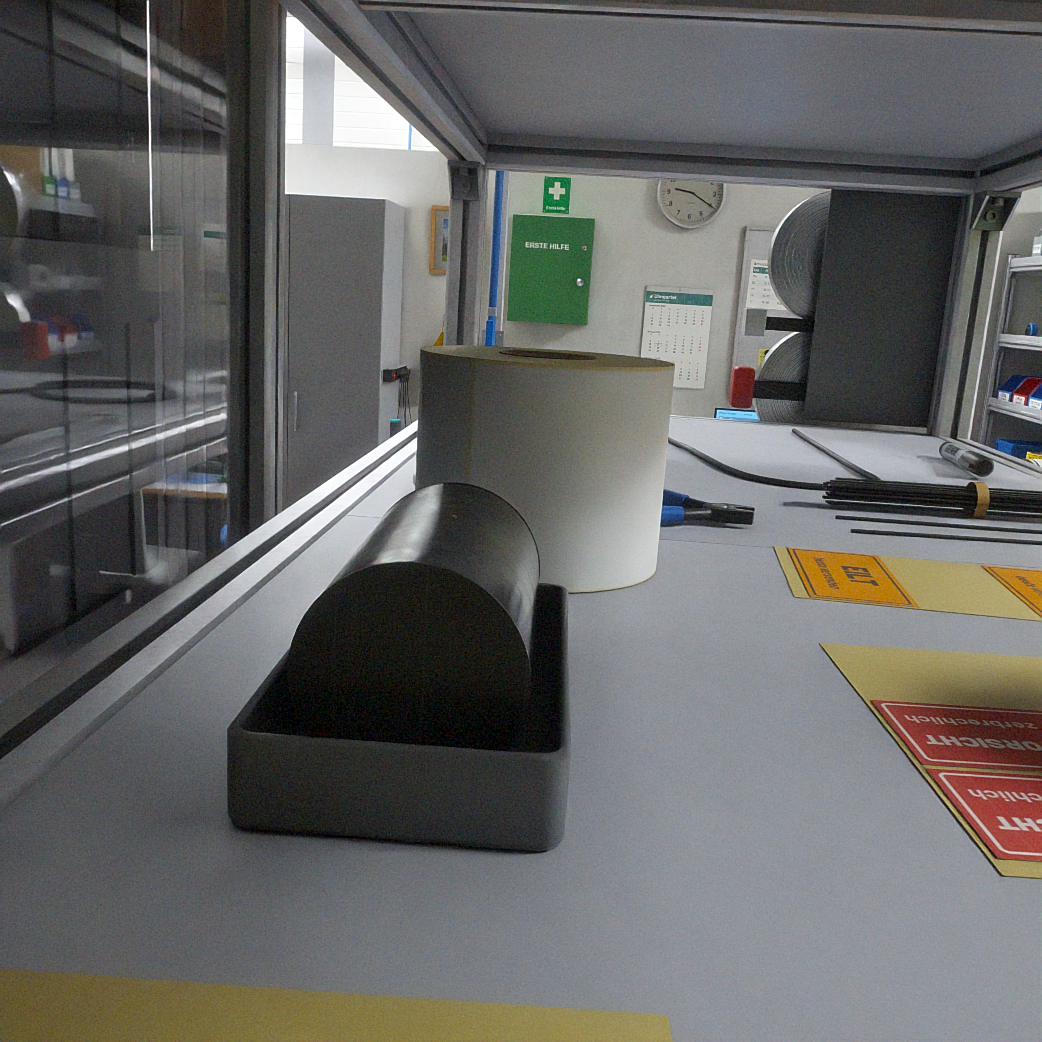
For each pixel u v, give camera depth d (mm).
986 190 1078
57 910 213
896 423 1212
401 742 261
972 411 1164
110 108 636
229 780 246
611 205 4528
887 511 706
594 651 390
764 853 253
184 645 371
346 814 245
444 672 257
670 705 342
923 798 287
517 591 280
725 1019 193
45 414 585
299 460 4439
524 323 4671
